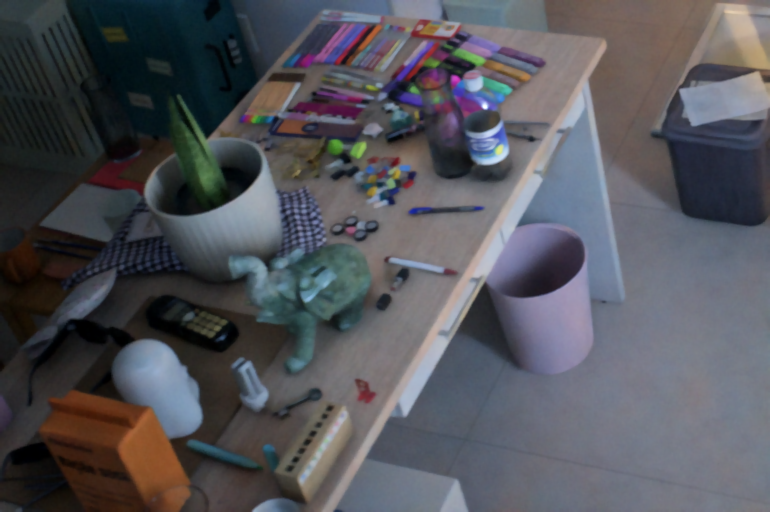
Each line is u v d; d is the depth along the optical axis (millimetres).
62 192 3824
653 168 3629
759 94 3354
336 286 2156
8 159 3940
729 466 2840
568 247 3104
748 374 3031
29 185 3866
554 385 3066
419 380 2278
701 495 2790
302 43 2903
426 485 2514
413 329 2207
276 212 2356
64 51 3663
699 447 2887
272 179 2556
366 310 2253
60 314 2250
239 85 3794
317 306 2143
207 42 3637
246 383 2052
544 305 2937
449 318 2361
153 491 1895
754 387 3000
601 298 3243
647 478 2839
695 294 3244
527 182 2619
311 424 1990
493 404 3042
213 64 3673
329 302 2157
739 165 3274
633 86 3930
